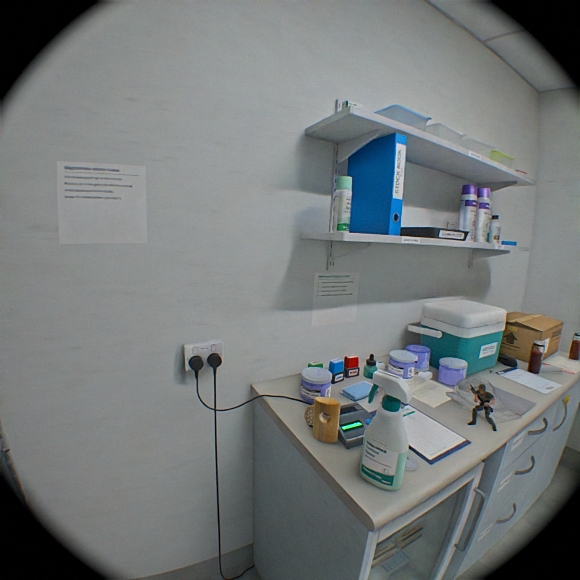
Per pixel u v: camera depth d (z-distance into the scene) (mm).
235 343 960
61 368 724
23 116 589
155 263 804
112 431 811
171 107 754
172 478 924
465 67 1311
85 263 719
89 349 753
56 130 634
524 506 1166
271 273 982
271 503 937
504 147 1572
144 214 770
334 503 627
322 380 893
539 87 1663
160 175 773
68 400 742
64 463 753
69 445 755
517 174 1225
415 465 633
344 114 770
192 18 730
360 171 980
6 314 643
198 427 943
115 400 804
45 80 594
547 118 1720
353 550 570
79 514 786
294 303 1045
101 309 754
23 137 600
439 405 908
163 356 854
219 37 776
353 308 1184
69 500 767
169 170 782
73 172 671
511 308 1897
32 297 669
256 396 970
